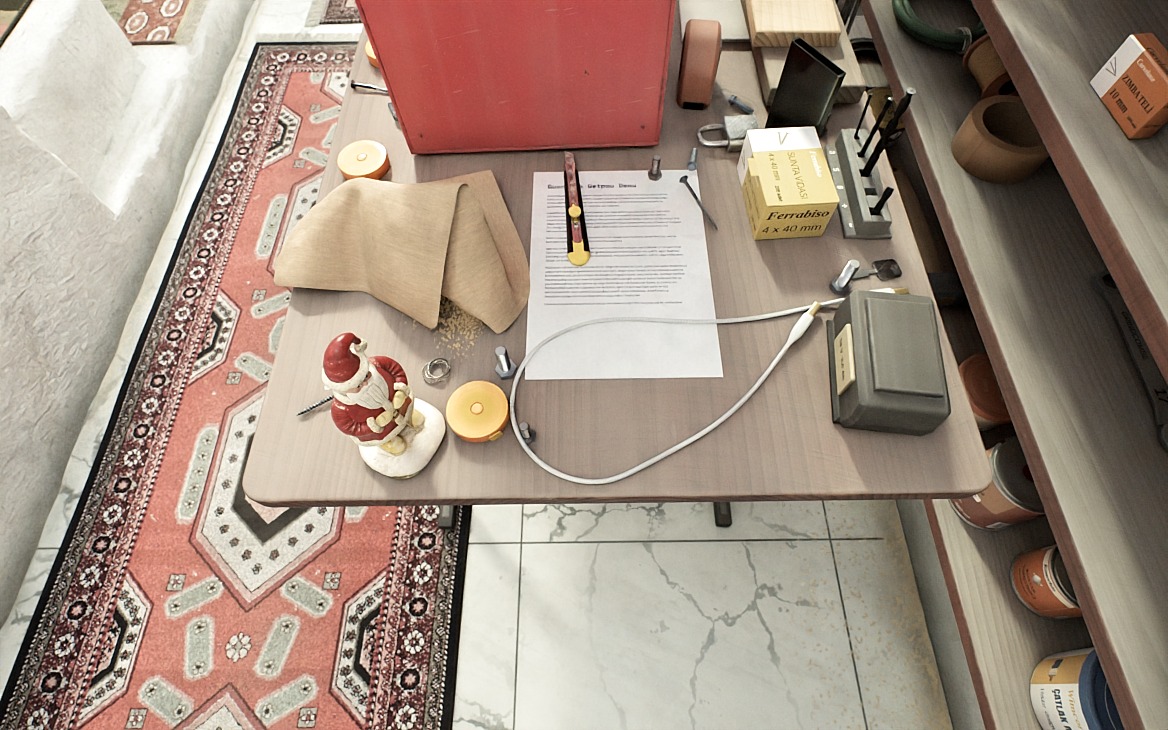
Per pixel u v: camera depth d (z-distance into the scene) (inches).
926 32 30.94
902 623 41.70
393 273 19.43
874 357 17.16
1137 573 19.36
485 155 24.16
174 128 60.93
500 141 23.48
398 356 19.91
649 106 22.25
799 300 20.70
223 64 69.70
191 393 50.32
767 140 21.69
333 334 20.35
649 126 23.08
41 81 49.70
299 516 45.39
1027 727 23.76
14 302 43.64
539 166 23.83
